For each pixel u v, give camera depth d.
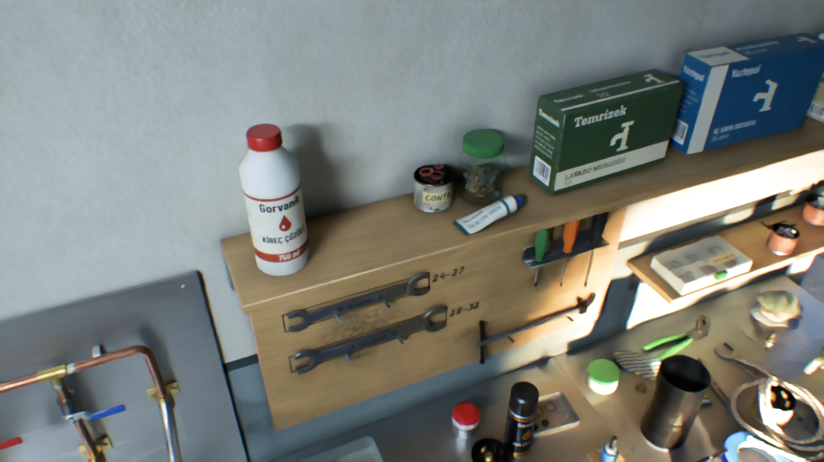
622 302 1.610
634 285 1.581
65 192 0.872
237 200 0.990
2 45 0.746
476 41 1.010
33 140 0.818
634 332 1.681
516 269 1.344
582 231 1.362
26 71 0.772
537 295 1.424
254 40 0.865
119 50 0.802
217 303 1.084
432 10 0.949
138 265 0.981
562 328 1.539
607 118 1.072
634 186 1.144
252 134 0.837
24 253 0.896
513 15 1.012
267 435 1.326
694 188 1.469
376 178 1.077
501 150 1.046
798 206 1.696
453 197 1.112
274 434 1.334
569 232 1.307
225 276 1.060
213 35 0.839
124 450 1.170
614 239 1.428
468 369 1.494
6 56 0.754
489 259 1.291
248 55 0.873
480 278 1.312
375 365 1.326
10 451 1.064
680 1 1.140
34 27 0.750
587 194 1.122
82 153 0.853
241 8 0.835
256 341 1.151
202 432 1.228
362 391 1.355
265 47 0.876
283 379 1.235
